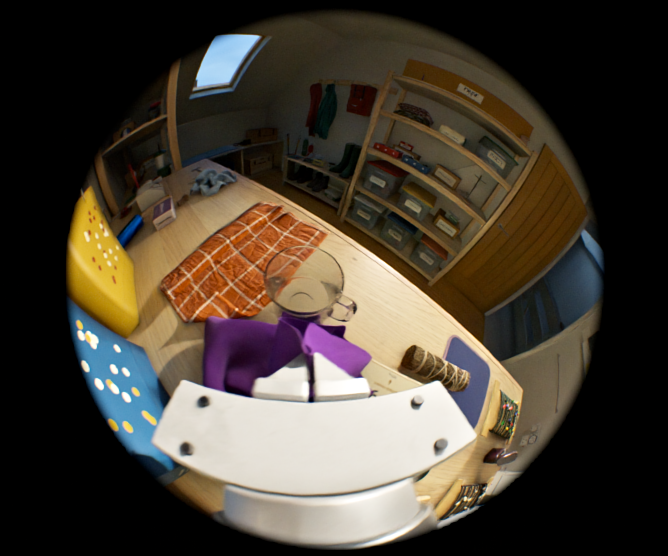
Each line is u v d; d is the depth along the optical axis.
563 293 0.928
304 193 2.064
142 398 0.053
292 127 1.730
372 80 0.819
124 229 0.160
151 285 0.174
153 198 0.248
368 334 0.230
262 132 1.609
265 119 1.781
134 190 0.337
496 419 0.137
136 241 0.201
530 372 0.469
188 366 0.141
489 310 1.518
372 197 1.425
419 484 0.087
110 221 0.177
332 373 0.086
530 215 0.662
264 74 0.776
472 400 0.179
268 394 0.063
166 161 0.384
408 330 0.246
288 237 0.300
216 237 0.246
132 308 0.126
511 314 1.795
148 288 0.169
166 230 0.243
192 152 1.271
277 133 1.800
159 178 0.321
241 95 0.997
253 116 1.577
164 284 0.174
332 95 1.082
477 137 0.712
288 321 0.151
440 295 1.563
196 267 0.206
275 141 1.847
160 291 0.177
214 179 0.343
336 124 1.435
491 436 0.124
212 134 1.318
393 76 0.521
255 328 0.175
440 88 0.421
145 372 0.089
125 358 0.064
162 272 0.194
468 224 1.281
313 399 0.144
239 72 0.583
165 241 0.228
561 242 0.444
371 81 0.834
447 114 0.739
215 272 0.226
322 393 0.068
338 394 0.068
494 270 1.224
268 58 0.508
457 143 0.671
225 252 0.251
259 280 0.238
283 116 1.640
